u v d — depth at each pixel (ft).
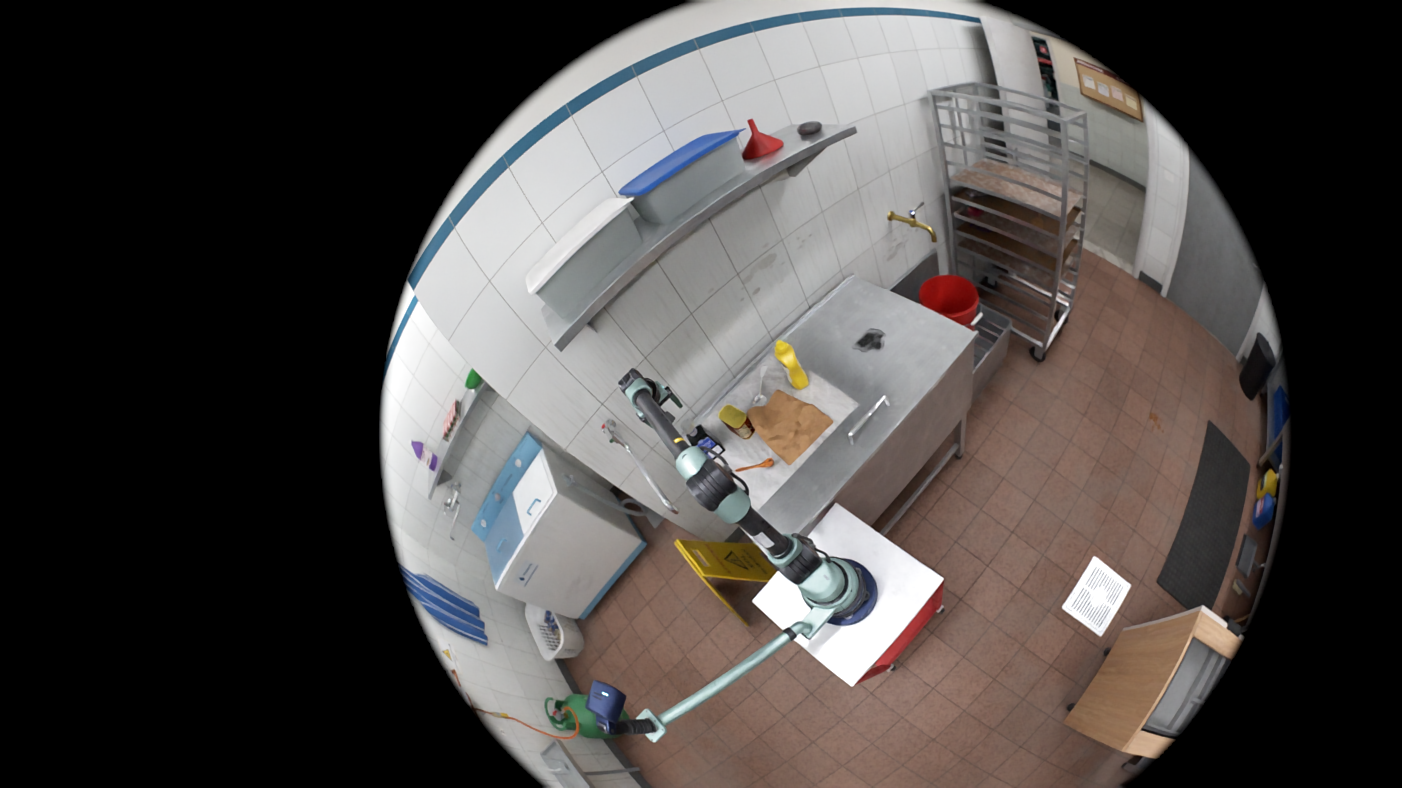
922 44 3.250
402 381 2.664
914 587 3.236
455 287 1.723
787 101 3.042
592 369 3.410
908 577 3.291
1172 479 5.338
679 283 3.663
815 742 4.921
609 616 6.716
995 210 5.205
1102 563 5.187
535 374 2.904
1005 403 7.003
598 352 3.372
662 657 6.114
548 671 5.458
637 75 1.782
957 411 5.052
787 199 3.954
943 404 4.551
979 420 6.976
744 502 2.118
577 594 6.206
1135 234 8.465
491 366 2.446
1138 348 6.760
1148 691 2.193
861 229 5.036
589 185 2.314
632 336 3.587
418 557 3.340
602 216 2.170
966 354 4.300
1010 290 8.260
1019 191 4.937
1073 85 7.628
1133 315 7.169
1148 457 5.707
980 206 5.357
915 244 6.047
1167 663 2.206
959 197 5.656
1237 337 5.284
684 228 2.483
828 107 3.400
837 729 4.989
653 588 6.843
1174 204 4.779
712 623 6.297
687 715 5.459
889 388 4.166
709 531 6.203
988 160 5.572
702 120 2.637
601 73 1.482
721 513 2.064
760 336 4.893
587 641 6.504
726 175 2.605
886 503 4.908
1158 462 5.590
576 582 6.072
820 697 5.329
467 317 1.993
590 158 2.134
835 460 3.922
